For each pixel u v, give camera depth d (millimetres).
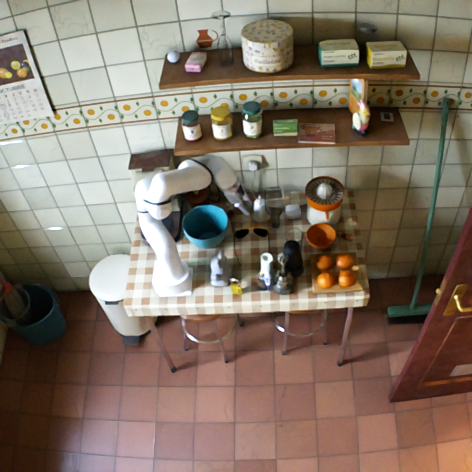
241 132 1876
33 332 2636
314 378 2548
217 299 1996
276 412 2455
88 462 2342
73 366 2687
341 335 2680
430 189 2276
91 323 2848
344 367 2567
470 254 1408
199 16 1607
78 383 2622
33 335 2665
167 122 1988
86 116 1948
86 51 1700
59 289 2975
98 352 2733
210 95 1883
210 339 2735
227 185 1780
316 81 1828
